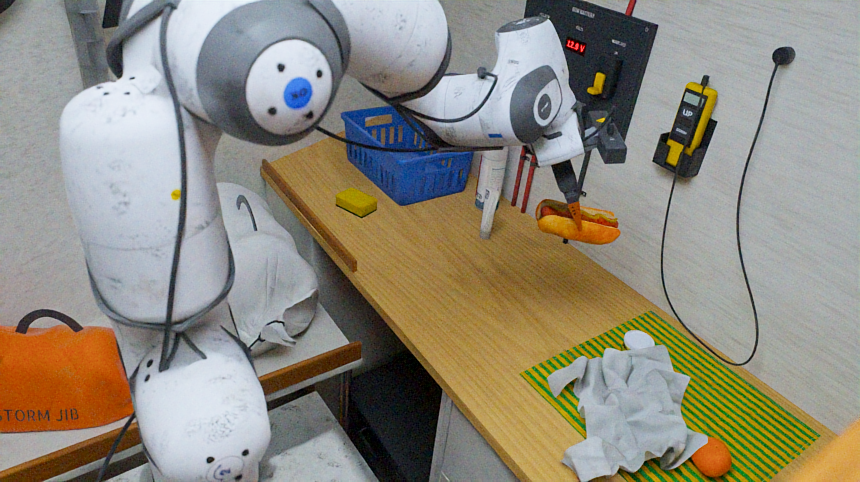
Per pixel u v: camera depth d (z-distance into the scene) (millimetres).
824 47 905
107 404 1098
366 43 509
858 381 981
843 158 920
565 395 1033
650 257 1272
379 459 1512
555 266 1370
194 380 526
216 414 508
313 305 1380
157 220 444
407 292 1229
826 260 977
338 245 1295
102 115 411
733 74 1030
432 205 1547
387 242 1377
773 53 947
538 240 1458
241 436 516
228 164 1523
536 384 1049
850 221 933
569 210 948
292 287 1295
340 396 1372
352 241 1365
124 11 471
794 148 976
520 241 1445
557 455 927
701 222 1151
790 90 960
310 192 1533
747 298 1109
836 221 950
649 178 1225
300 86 410
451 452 1112
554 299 1264
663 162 1139
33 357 1051
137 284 467
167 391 522
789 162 988
